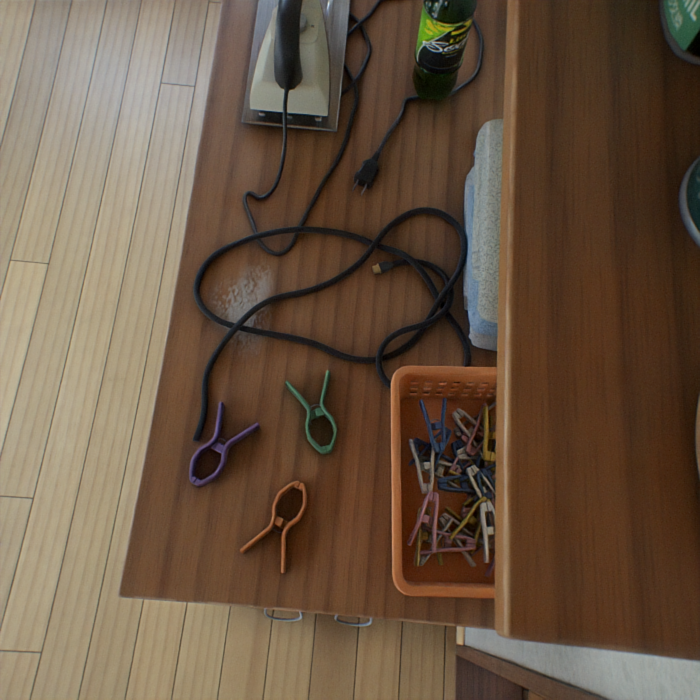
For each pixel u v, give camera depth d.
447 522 0.785
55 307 1.680
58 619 1.465
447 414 0.844
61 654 1.445
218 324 0.876
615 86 0.331
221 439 0.831
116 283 1.703
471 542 0.772
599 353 0.290
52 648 1.448
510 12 0.355
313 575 0.785
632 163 0.319
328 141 0.965
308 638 1.464
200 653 1.450
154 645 1.453
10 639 1.452
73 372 1.630
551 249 0.304
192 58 1.915
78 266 1.715
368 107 0.984
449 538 0.773
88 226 1.749
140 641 1.455
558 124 0.324
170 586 0.778
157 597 0.775
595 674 0.728
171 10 1.962
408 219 0.930
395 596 0.781
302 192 0.939
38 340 1.653
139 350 1.651
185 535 0.795
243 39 1.014
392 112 0.982
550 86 0.331
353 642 1.464
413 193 0.943
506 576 0.262
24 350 1.644
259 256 0.908
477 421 0.817
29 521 1.524
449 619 0.775
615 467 0.275
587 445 0.277
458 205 0.939
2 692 1.424
